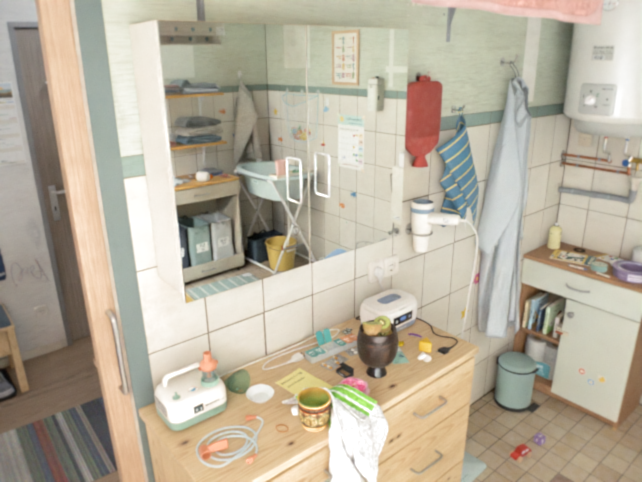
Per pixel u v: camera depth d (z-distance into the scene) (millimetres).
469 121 2137
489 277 2487
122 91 1217
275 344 1744
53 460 2411
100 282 1340
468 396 1803
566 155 2739
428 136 1904
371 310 1804
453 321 2453
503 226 2271
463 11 1941
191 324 1508
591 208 2744
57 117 1175
